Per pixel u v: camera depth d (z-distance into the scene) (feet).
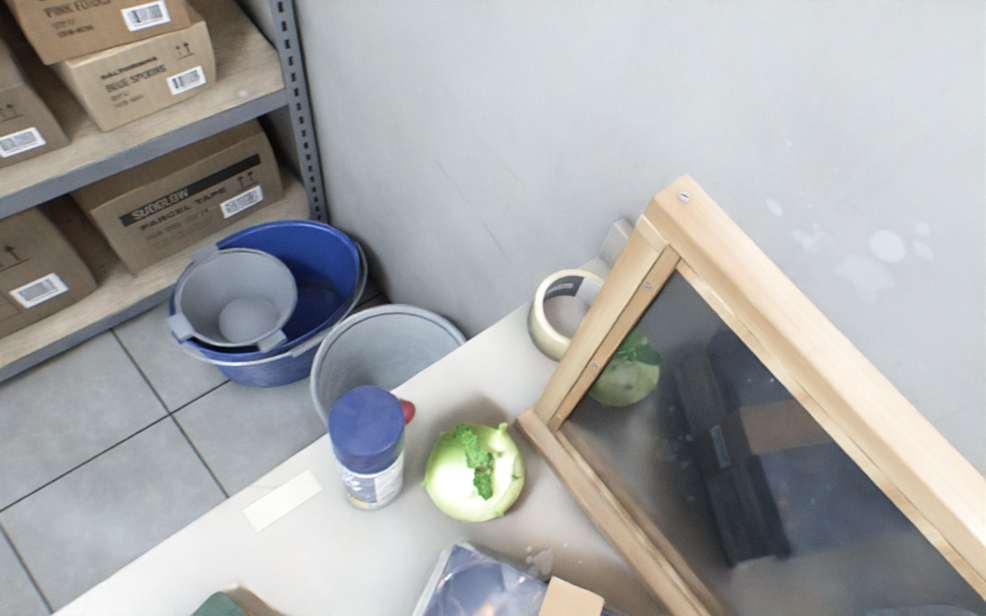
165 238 4.834
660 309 1.522
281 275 4.584
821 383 1.141
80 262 4.461
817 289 2.000
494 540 2.143
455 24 2.700
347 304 4.733
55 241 4.200
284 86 4.180
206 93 4.036
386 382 5.162
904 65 1.482
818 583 1.636
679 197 1.217
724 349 1.422
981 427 1.831
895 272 1.771
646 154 2.250
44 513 4.462
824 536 1.512
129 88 3.683
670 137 2.124
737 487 1.682
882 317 1.879
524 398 2.363
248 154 4.768
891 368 1.951
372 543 2.062
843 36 1.548
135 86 3.697
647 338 1.629
